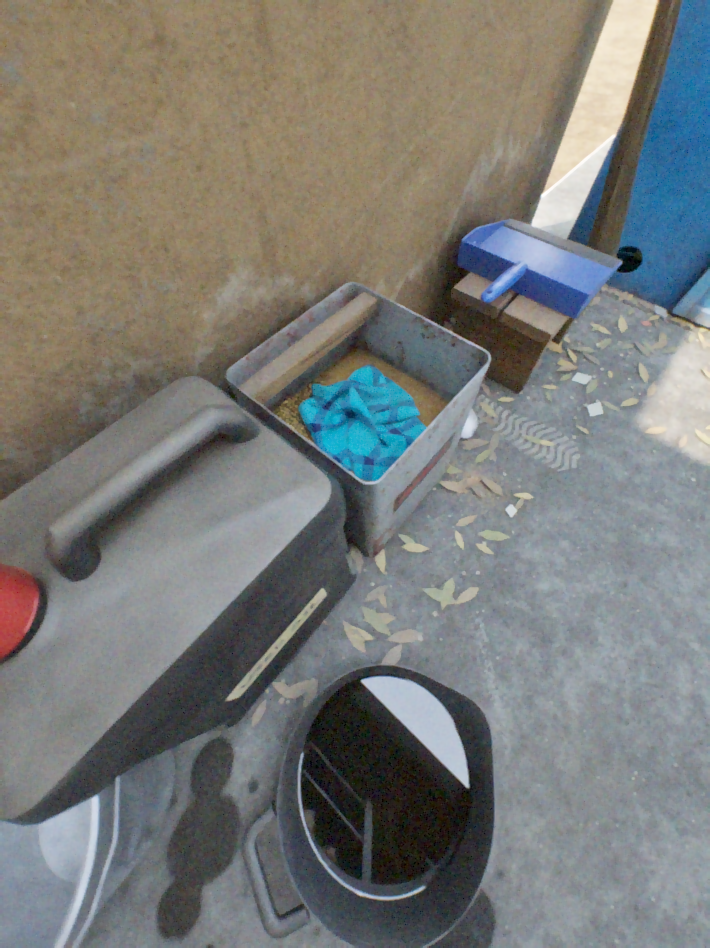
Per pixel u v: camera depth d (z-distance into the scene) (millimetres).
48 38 197
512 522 631
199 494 276
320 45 306
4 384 270
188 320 356
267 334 449
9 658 218
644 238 835
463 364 462
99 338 303
